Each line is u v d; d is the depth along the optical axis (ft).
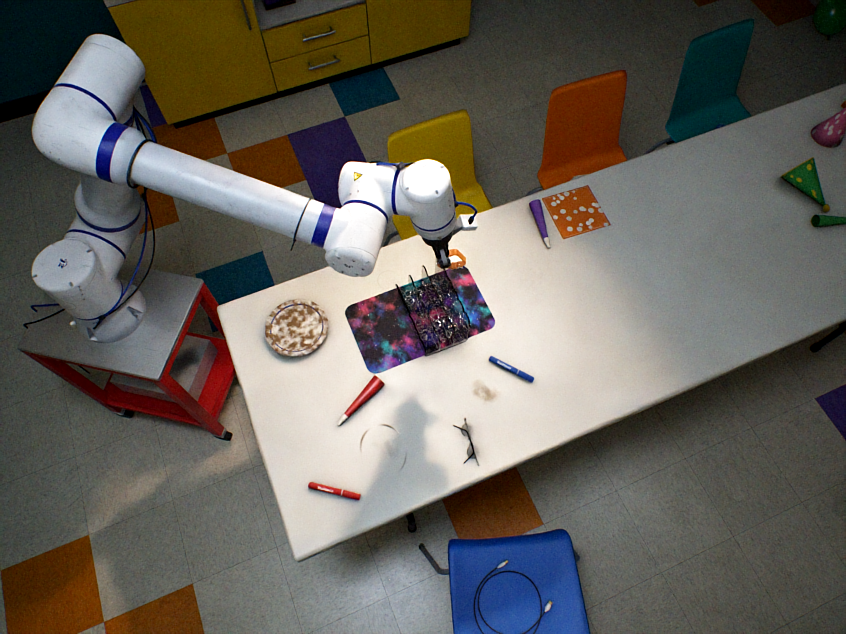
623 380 5.572
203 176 3.789
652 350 5.705
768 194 6.512
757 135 6.878
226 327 5.798
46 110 3.630
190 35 8.599
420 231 4.384
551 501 7.443
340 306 5.901
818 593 6.997
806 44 11.008
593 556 7.166
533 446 5.299
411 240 6.240
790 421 7.897
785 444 7.763
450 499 7.450
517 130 10.083
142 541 7.225
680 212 6.405
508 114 10.239
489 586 5.695
